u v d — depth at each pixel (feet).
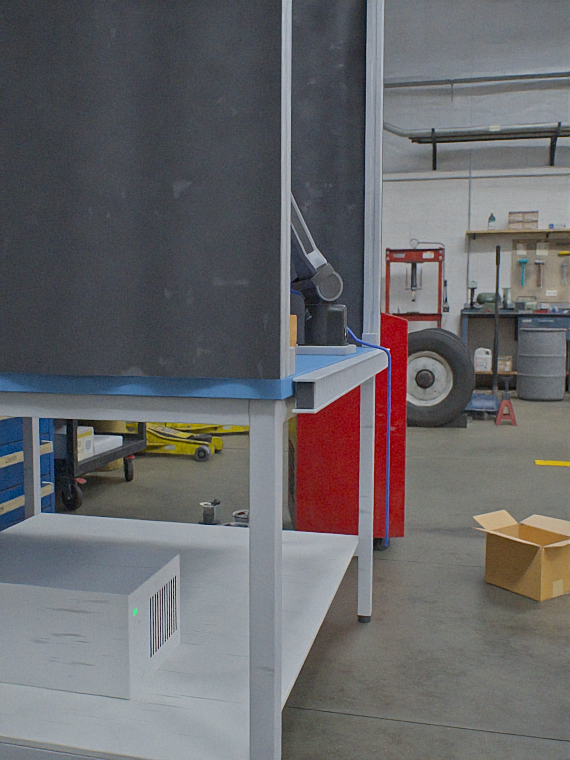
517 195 29.296
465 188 29.735
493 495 11.336
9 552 4.353
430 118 30.264
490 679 5.509
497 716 4.989
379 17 6.139
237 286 2.932
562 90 29.028
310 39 6.444
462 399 18.167
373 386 6.370
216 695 3.782
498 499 11.083
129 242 3.018
